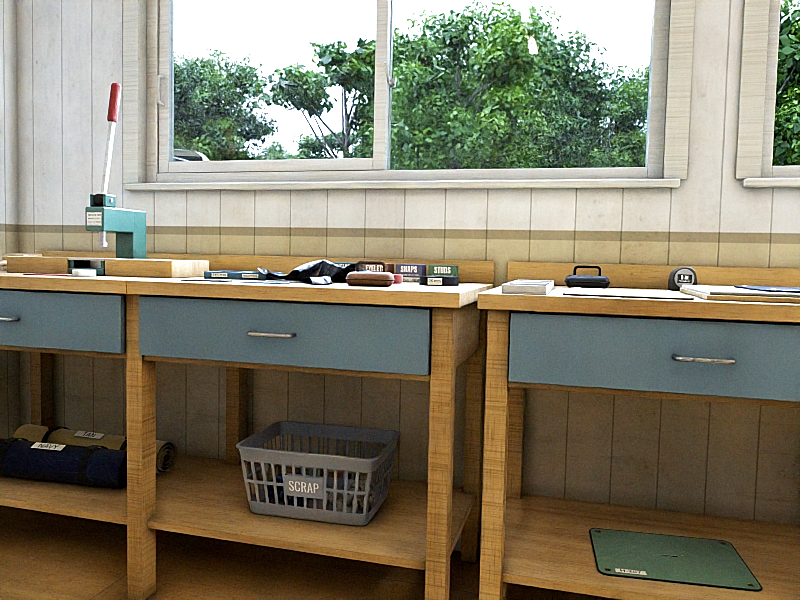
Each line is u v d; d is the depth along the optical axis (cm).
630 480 200.1
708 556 164.0
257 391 232.0
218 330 166.0
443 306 149.1
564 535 175.8
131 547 178.6
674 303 136.2
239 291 162.6
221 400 236.0
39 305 180.4
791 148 2860.2
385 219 216.3
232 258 229.8
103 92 242.4
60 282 176.6
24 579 189.3
